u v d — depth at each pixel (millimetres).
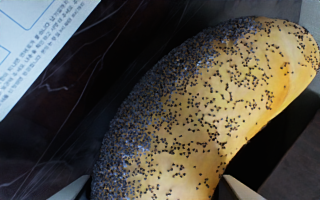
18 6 93
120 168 111
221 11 184
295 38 130
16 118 116
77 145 152
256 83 117
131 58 146
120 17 127
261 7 222
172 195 110
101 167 118
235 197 113
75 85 129
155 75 122
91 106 143
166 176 109
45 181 148
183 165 110
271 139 560
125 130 117
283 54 124
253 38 123
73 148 151
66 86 125
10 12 92
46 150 137
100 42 126
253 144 465
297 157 391
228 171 439
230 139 118
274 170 394
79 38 117
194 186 113
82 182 128
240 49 120
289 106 523
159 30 150
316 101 441
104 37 126
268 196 384
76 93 132
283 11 258
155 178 109
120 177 112
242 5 199
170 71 118
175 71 119
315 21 306
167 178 109
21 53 102
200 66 117
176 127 111
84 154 160
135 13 132
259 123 125
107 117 157
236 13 199
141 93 121
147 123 112
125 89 156
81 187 124
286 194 379
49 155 140
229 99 114
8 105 109
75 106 136
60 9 104
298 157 391
